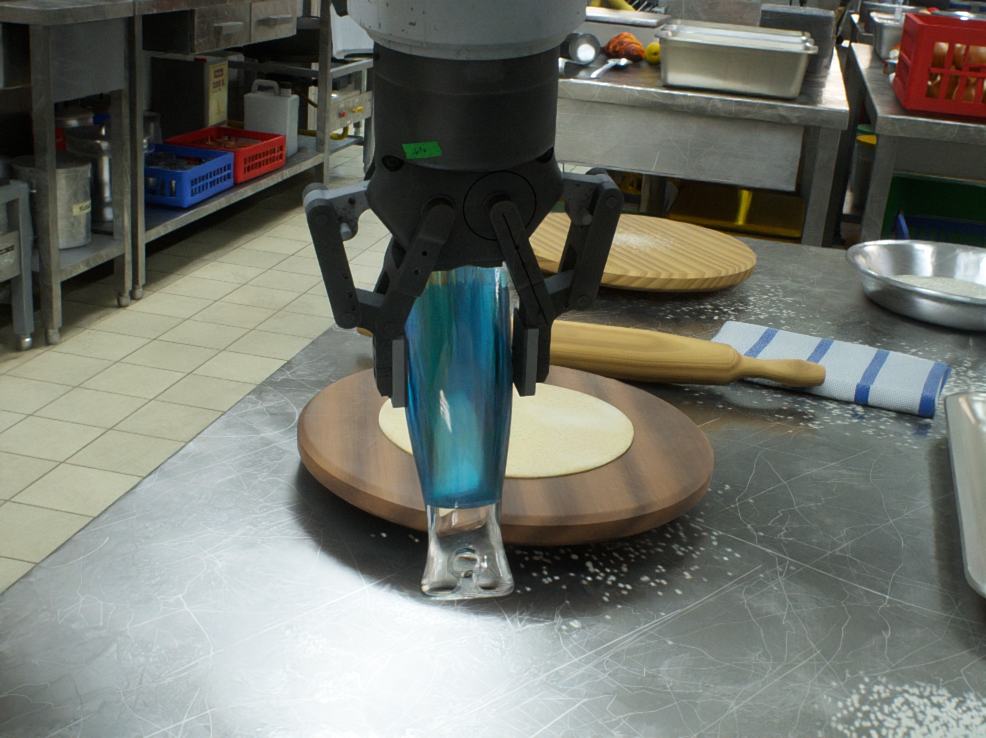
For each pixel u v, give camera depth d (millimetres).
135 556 701
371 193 527
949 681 648
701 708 608
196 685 593
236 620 648
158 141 4810
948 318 1243
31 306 3296
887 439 959
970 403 998
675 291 1240
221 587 677
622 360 1013
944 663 664
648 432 842
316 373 992
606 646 653
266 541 729
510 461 774
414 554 729
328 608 666
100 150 3727
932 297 1232
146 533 727
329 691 597
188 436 2888
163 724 563
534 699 604
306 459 779
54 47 3147
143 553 705
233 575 690
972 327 1242
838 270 1437
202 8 3902
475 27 462
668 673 634
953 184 3881
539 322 571
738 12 3798
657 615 687
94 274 4004
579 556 743
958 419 948
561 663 635
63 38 3180
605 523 721
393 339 562
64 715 563
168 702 579
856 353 1130
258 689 594
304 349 1043
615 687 619
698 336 1162
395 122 502
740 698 619
